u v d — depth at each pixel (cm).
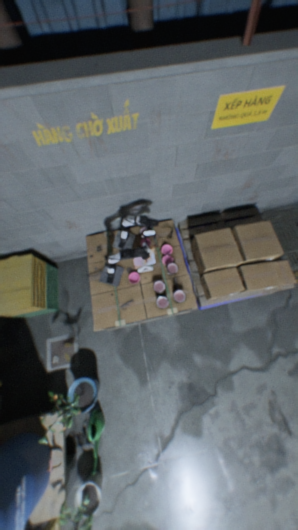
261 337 236.1
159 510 182.4
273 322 242.3
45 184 140.2
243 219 237.2
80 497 174.3
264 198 231.1
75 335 238.3
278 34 99.2
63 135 110.3
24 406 212.8
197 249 198.4
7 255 225.0
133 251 144.8
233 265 193.5
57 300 252.8
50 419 181.8
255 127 134.1
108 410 210.8
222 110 116.7
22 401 214.5
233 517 180.3
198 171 162.4
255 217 238.1
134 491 187.3
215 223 245.1
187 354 230.1
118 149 126.6
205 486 188.2
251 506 182.8
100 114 104.0
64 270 269.4
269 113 125.5
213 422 206.2
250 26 90.4
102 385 219.3
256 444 199.3
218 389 217.0
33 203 155.5
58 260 269.2
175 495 186.0
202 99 108.3
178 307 187.1
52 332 240.2
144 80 94.3
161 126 118.1
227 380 220.1
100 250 208.0
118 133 116.4
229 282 188.6
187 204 207.4
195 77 97.5
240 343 233.9
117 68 89.4
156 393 216.1
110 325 181.7
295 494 185.6
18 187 137.5
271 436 201.6
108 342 235.5
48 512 159.3
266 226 199.7
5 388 219.1
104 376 222.5
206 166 158.9
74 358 229.1
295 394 214.7
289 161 176.3
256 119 127.6
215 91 105.8
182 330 239.8
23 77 87.4
